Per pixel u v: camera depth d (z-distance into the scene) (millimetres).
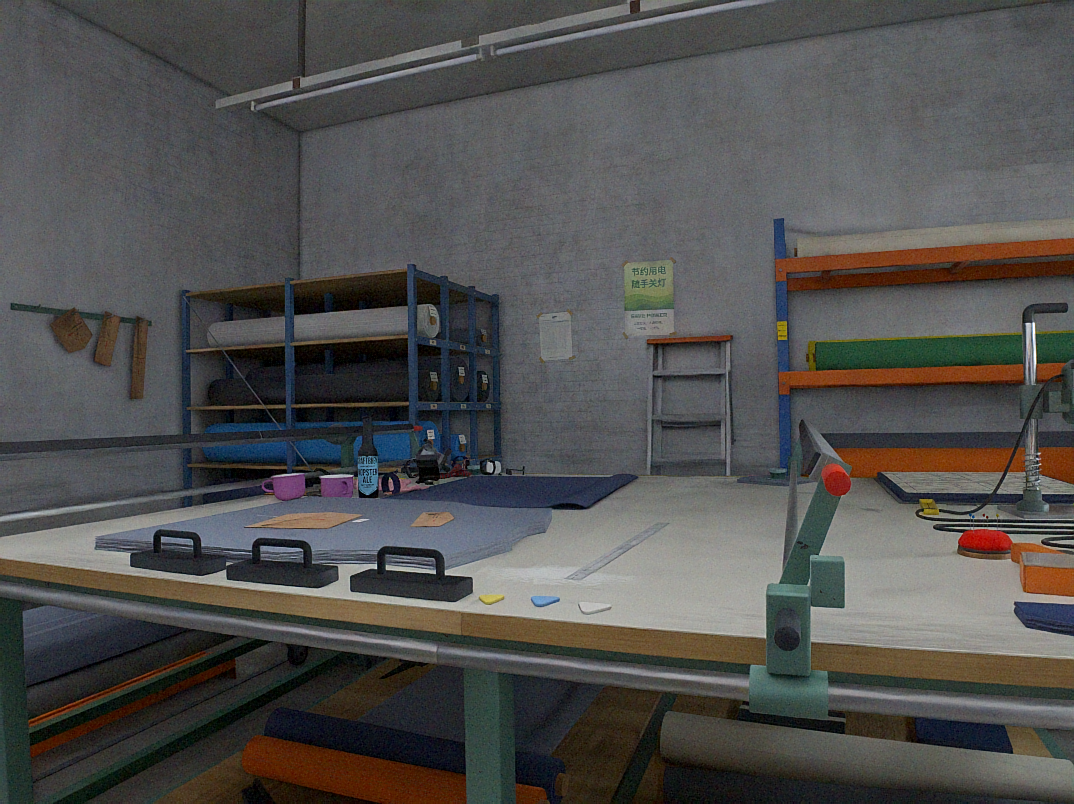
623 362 4258
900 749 1471
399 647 782
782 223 3350
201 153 4251
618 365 4269
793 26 3764
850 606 799
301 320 3898
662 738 1651
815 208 3872
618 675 693
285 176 4985
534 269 4466
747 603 827
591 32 2683
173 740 1851
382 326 3699
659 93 4186
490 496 1888
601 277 4310
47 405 3313
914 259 3143
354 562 1085
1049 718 559
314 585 932
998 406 3545
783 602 632
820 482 665
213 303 4339
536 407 4456
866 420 3774
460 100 4662
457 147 4667
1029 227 3074
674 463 3901
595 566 1040
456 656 757
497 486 2135
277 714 1773
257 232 4714
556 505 1705
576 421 4361
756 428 3981
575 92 4375
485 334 4371
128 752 2150
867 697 612
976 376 3050
